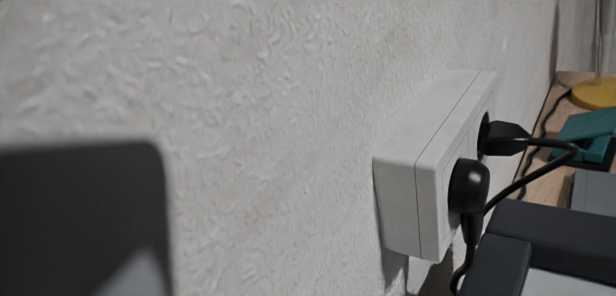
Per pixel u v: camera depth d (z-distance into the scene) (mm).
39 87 116
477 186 294
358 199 285
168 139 153
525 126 825
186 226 165
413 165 278
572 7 1275
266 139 197
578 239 372
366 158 286
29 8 111
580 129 766
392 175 290
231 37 171
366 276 313
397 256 359
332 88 239
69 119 124
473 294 345
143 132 144
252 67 183
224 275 187
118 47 133
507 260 367
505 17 559
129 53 136
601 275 362
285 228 220
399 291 375
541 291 372
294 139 216
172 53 149
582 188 696
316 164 236
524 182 383
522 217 407
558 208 408
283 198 215
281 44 197
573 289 367
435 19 354
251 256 201
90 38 126
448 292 516
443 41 377
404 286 384
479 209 302
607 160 756
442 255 312
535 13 745
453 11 387
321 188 244
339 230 269
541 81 922
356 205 284
